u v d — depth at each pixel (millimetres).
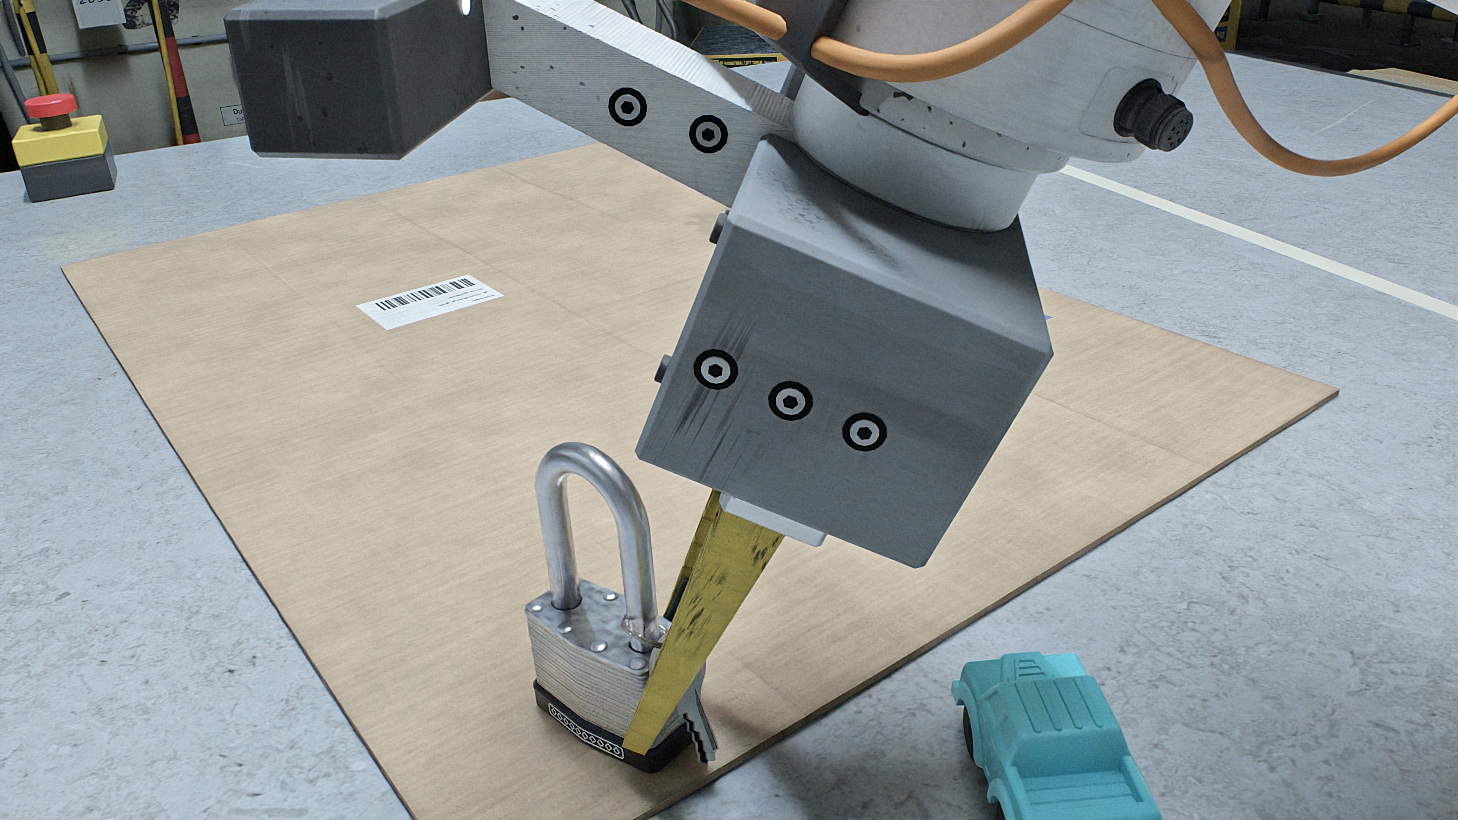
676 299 657
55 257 796
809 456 210
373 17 182
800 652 373
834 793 323
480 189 883
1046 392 532
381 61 186
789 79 277
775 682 360
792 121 236
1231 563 412
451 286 693
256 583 427
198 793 332
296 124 193
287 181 948
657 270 702
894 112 210
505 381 568
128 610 415
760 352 201
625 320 632
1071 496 450
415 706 357
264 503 472
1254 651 368
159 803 328
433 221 814
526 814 315
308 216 840
